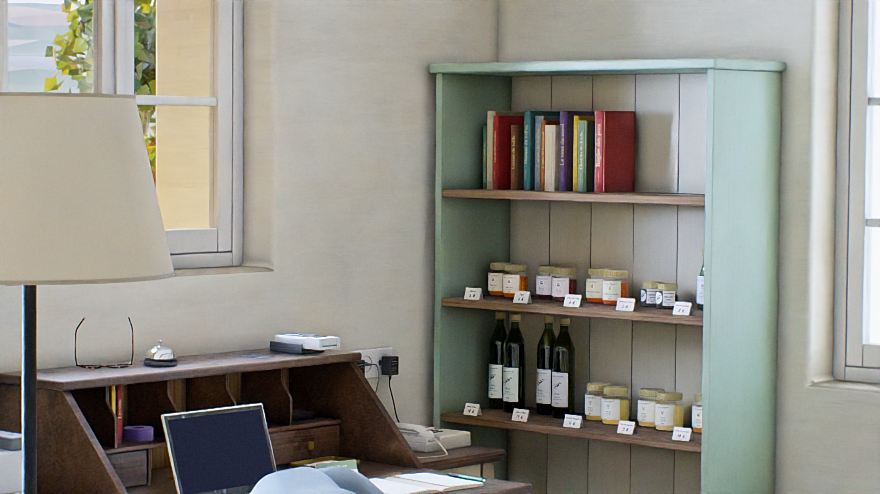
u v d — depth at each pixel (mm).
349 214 6228
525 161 6376
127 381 5296
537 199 6186
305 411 5950
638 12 6333
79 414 5144
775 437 6061
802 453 6011
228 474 5163
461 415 6412
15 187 3146
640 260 6339
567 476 6544
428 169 6472
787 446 6042
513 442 6680
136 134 3295
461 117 6476
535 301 6347
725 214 5835
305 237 6100
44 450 5219
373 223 6304
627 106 6352
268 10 5993
